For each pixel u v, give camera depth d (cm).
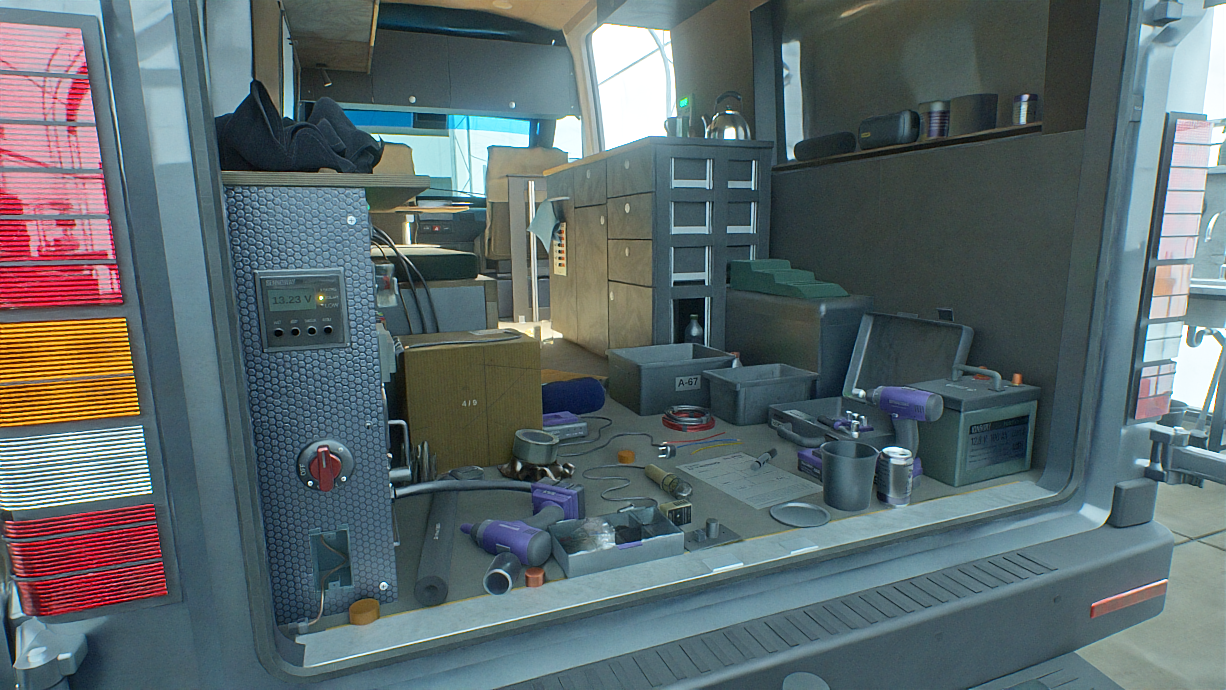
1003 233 162.7
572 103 422.3
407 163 399.2
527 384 164.0
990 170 164.4
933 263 182.8
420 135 1161.7
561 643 101.7
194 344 76.8
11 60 62.1
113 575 72.5
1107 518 143.2
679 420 190.8
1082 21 139.7
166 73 71.5
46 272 65.8
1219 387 309.5
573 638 102.7
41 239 65.2
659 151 227.8
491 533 116.5
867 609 112.6
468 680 94.6
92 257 67.0
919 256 187.1
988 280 167.4
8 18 62.1
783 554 116.9
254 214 87.7
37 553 69.6
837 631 106.1
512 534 114.6
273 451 93.5
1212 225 333.4
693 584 107.6
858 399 196.5
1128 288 134.8
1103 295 133.3
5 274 64.6
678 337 285.2
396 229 412.3
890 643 108.7
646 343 244.1
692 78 290.4
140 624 75.6
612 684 94.8
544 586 107.3
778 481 151.4
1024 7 172.5
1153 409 139.5
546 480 134.4
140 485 72.0
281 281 89.4
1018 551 132.1
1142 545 134.4
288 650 89.6
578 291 312.7
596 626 103.9
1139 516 142.4
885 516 131.8
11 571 71.7
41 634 73.5
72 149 64.9
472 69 396.3
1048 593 122.5
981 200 167.6
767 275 224.0
